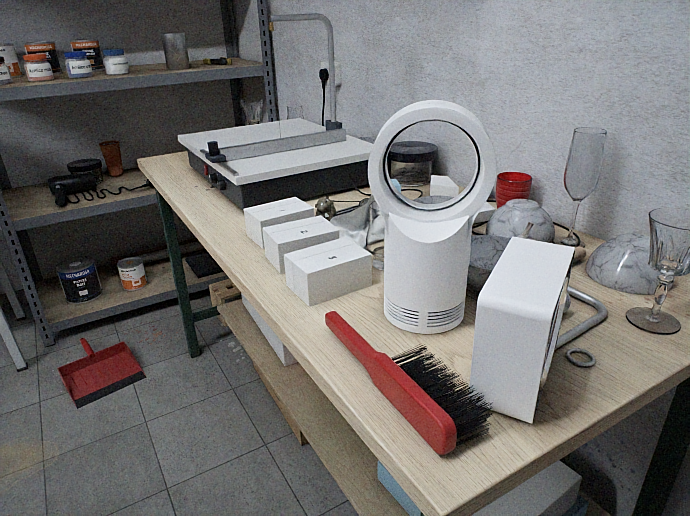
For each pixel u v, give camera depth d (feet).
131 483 4.711
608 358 2.147
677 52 2.579
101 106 7.253
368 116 5.186
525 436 1.779
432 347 2.256
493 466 1.669
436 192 3.891
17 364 6.212
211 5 7.482
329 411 4.565
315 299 2.594
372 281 2.811
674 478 3.018
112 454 5.029
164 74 6.164
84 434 5.281
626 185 2.991
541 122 3.393
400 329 2.388
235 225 3.605
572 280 2.749
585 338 2.278
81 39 6.676
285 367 5.144
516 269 1.801
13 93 5.475
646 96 2.765
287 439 5.130
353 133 5.527
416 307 2.289
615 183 3.047
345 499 4.485
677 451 2.864
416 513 3.510
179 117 7.855
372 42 4.806
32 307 6.407
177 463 4.902
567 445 1.784
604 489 3.726
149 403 5.668
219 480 4.709
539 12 3.199
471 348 2.240
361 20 4.870
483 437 1.781
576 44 3.039
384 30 4.602
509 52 3.474
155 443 5.139
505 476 1.636
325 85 5.544
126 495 4.596
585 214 3.280
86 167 6.868
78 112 7.136
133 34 7.115
